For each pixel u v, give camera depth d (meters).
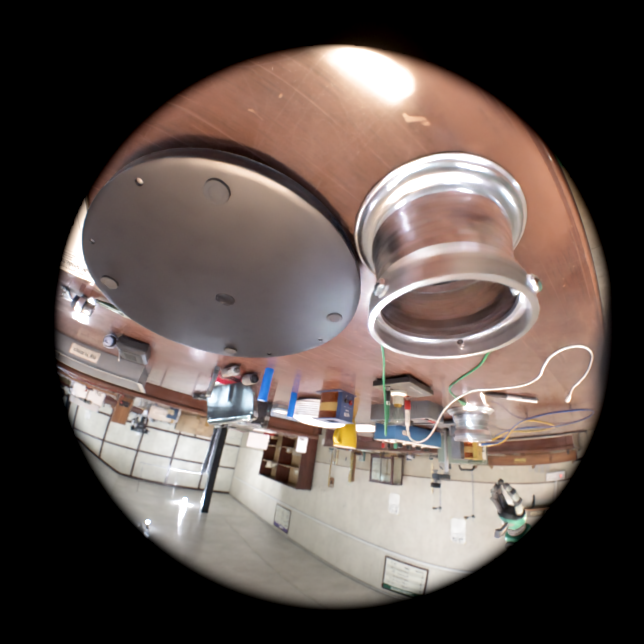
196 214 0.147
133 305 0.223
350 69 0.093
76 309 0.310
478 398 0.515
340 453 4.952
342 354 0.388
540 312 0.228
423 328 0.181
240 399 0.568
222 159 0.122
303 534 4.792
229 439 9.370
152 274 0.190
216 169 0.124
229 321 0.251
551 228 0.147
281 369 0.500
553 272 0.180
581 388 0.404
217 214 0.148
